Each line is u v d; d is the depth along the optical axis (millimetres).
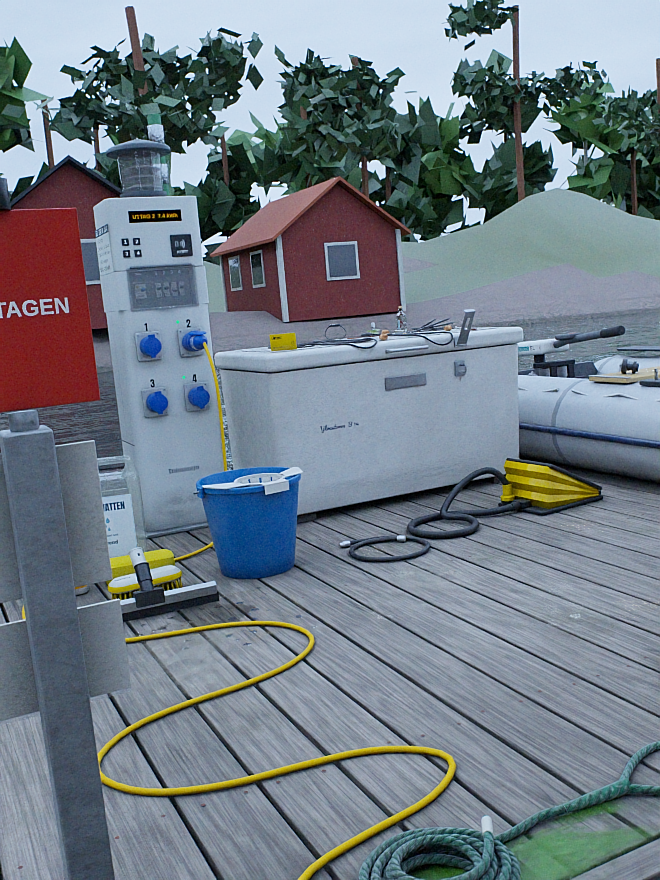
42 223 725
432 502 3013
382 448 2965
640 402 2906
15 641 774
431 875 1076
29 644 779
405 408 2984
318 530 2771
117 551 2515
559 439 3227
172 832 1214
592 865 1075
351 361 2862
